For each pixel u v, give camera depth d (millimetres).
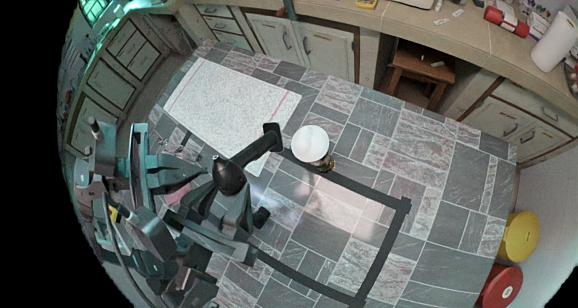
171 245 123
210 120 679
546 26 518
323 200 536
